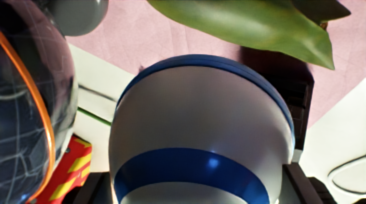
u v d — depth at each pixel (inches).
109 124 16.55
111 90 16.60
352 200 16.43
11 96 7.03
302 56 10.03
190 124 4.75
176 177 4.54
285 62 12.08
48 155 8.42
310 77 12.19
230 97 5.03
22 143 7.43
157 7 8.59
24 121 7.35
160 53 13.76
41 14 8.44
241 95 5.12
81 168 20.97
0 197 7.57
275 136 5.19
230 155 4.67
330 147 14.38
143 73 5.79
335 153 14.53
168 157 4.64
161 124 4.84
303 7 8.85
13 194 7.90
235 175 4.65
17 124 7.21
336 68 11.59
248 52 12.29
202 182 4.51
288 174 5.03
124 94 6.01
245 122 4.91
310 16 8.91
